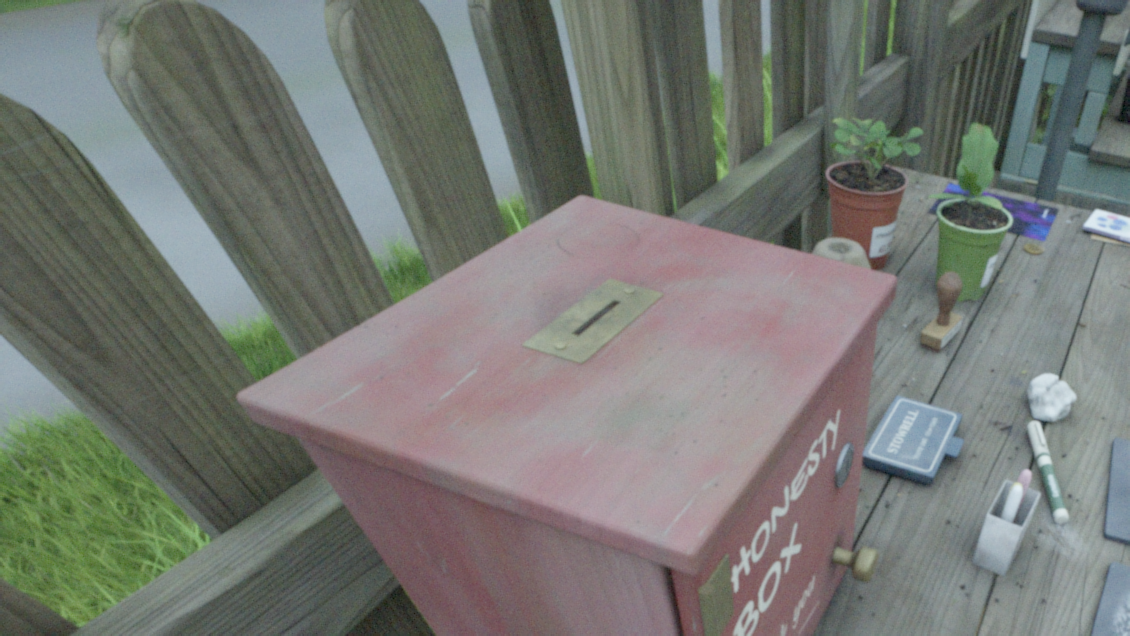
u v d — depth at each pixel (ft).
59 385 1.121
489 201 1.685
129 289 1.130
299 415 0.868
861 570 1.528
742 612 1.069
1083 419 2.292
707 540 0.796
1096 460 2.160
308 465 1.475
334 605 1.501
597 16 1.542
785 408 0.950
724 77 2.525
